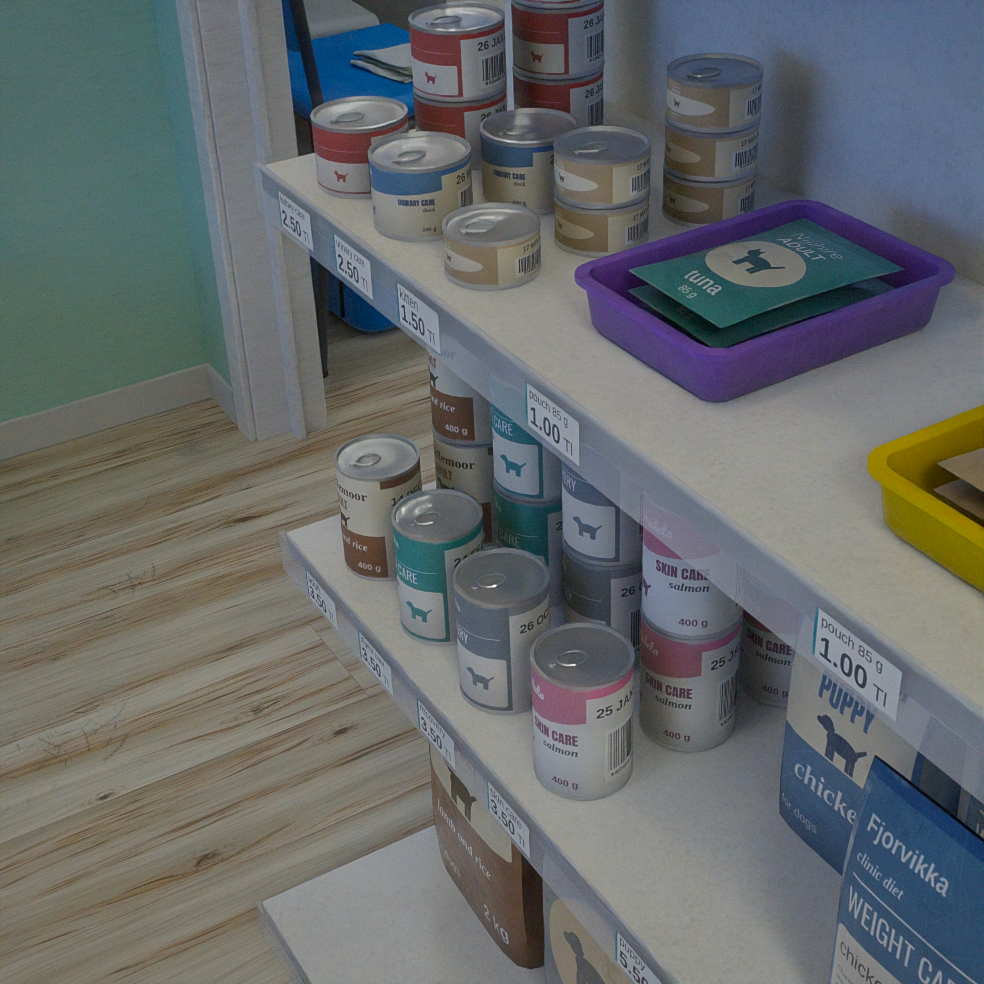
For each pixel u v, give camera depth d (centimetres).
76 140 251.4
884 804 86.6
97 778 203.4
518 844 116.2
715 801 114.6
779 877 108.3
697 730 117.8
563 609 127.6
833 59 110.6
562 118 118.5
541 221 115.8
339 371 292.3
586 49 124.2
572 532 121.0
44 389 268.5
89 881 188.5
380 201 113.3
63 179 253.3
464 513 128.3
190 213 264.0
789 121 116.8
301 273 258.6
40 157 249.7
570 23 122.5
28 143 247.7
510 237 105.6
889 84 106.6
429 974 157.5
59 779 203.5
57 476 265.2
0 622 231.9
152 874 189.1
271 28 236.5
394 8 342.6
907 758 97.7
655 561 111.1
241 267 255.0
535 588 119.3
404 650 130.4
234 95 240.8
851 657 75.5
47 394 269.2
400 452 136.6
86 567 242.8
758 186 119.8
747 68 110.6
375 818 195.6
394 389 285.9
